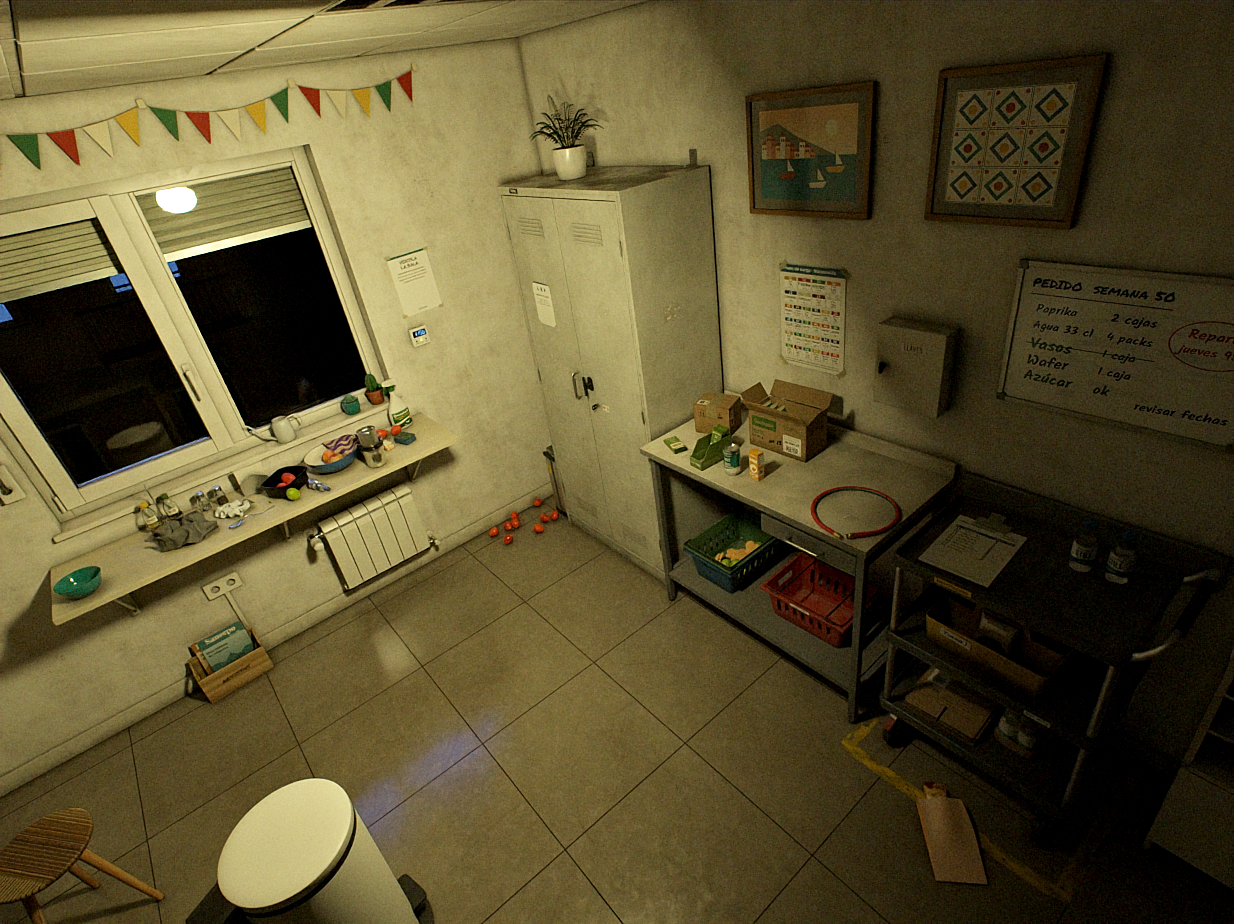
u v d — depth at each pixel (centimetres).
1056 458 208.0
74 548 275.7
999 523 215.5
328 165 290.1
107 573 262.5
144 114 246.1
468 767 265.9
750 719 266.2
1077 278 181.9
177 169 265.3
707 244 277.1
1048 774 212.6
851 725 257.4
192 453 299.5
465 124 322.1
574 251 277.6
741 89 239.6
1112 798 220.2
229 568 318.3
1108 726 185.1
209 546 268.9
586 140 316.8
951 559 205.8
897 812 226.4
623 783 250.2
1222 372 166.0
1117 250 173.0
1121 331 179.1
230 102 261.2
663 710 275.9
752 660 291.7
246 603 329.0
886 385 234.6
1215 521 181.7
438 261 335.4
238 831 179.7
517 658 312.9
